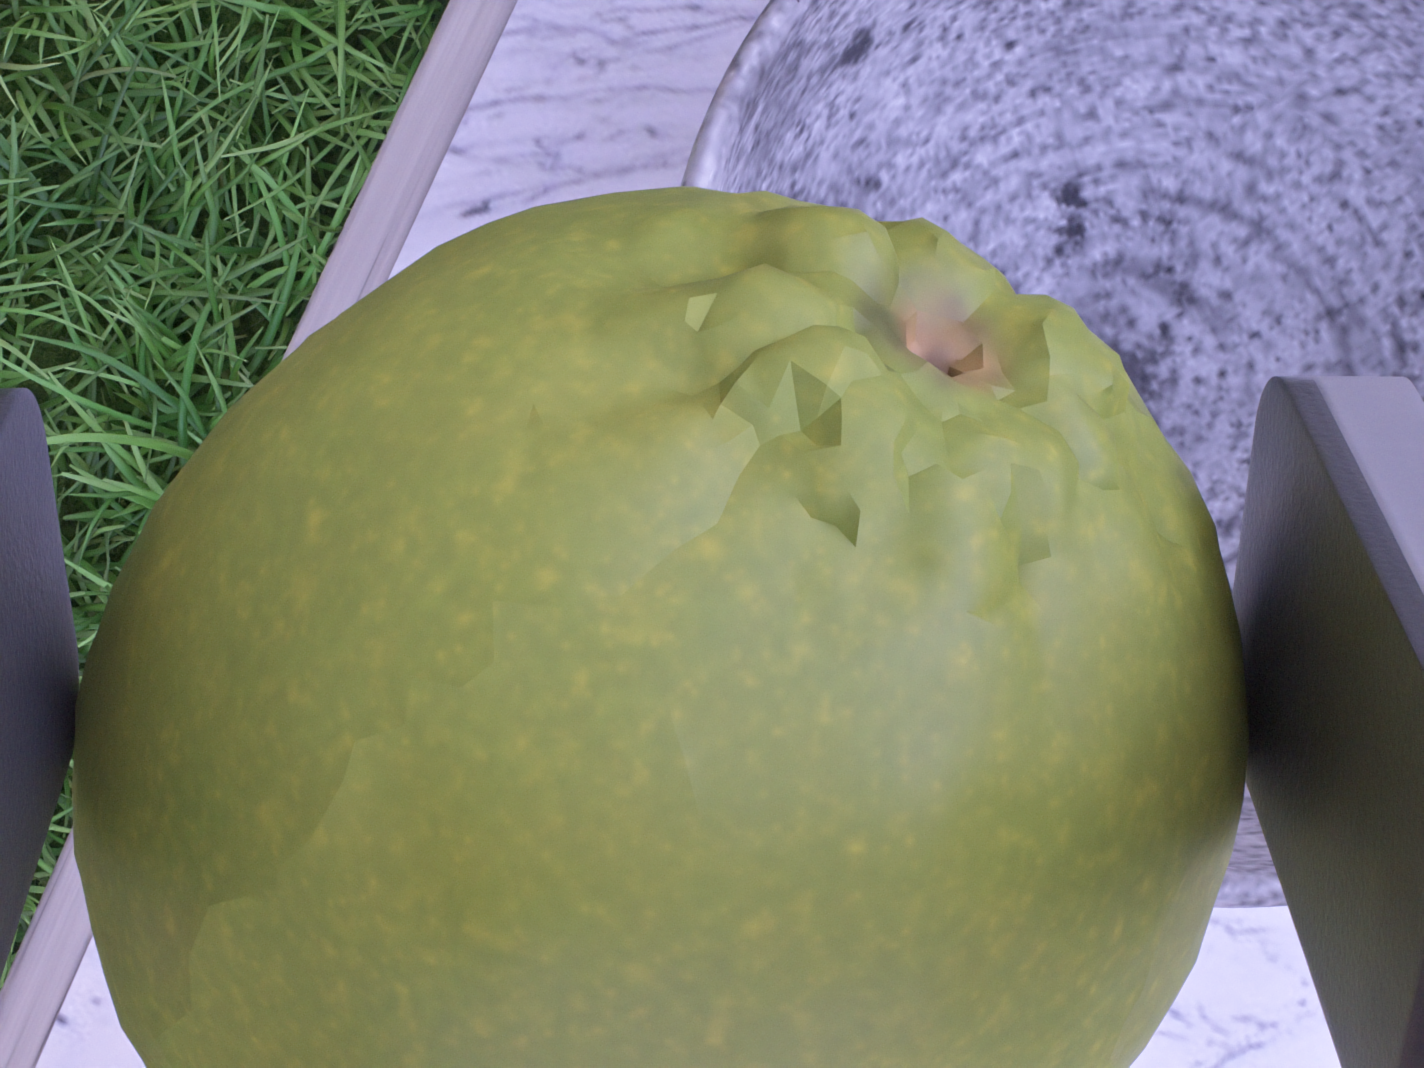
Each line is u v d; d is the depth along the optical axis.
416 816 0.111
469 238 0.126
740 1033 0.111
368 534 0.112
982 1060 0.116
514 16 0.439
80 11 1.196
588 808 0.108
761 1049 0.111
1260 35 0.393
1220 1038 0.431
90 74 1.194
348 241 0.439
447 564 0.110
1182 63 0.398
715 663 0.107
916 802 0.108
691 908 0.108
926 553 0.108
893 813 0.108
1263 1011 0.431
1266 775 0.127
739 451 0.109
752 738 0.107
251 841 0.115
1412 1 0.376
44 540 0.130
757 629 0.107
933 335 0.116
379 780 0.111
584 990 0.110
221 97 1.174
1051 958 0.115
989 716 0.109
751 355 0.110
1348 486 0.113
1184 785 0.117
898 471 0.108
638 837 0.108
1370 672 0.108
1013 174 0.408
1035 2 0.388
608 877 0.108
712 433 0.109
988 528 0.109
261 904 0.116
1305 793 0.119
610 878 0.108
